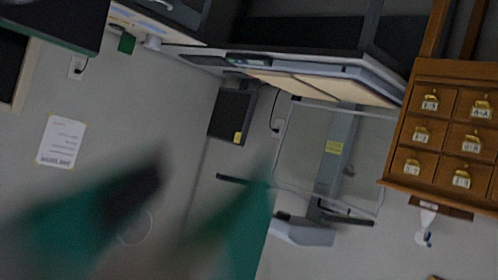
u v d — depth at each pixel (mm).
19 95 1749
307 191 2329
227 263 91
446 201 1568
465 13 2120
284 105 2777
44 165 2435
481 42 2043
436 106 1665
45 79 2352
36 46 1758
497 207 1470
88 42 1554
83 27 1534
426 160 1653
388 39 2299
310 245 2138
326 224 2291
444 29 2097
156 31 2159
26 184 2388
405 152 1714
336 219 1800
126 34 2396
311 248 2441
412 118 1722
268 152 2790
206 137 3190
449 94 1644
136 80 2720
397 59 2243
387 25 2320
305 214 2512
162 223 3066
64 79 2420
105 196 124
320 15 2723
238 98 2732
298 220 2203
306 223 2177
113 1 1802
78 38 1524
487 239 1869
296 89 2266
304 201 2534
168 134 2959
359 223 1935
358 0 2553
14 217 108
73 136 2514
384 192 2054
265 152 2807
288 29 2793
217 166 3083
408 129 1724
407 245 2090
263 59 1982
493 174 1497
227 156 3034
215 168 3092
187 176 3138
